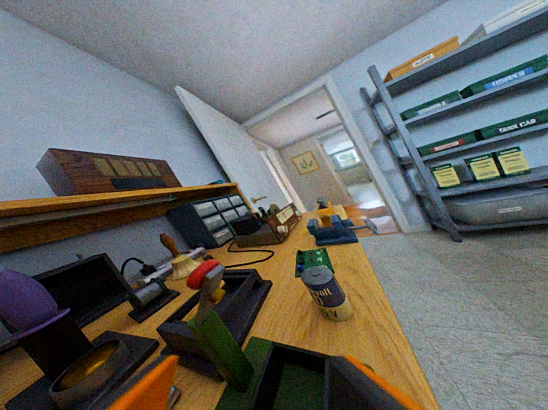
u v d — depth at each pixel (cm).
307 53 104.3
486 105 103.2
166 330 15.7
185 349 14.9
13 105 42.9
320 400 9.1
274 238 40.6
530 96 95.7
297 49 98.9
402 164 128.1
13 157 38.8
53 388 14.2
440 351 55.2
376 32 104.0
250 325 17.0
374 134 130.2
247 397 10.2
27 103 45.4
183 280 35.6
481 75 100.2
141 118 76.5
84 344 18.6
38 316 17.0
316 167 316.5
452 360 52.0
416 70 91.6
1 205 22.8
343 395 5.0
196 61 87.2
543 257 79.0
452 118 110.7
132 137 67.9
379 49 113.8
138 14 61.4
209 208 65.3
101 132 58.4
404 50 109.4
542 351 48.2
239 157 117.1
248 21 75.2
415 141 121.9
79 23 59.1
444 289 77.7
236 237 46.9
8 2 49.8
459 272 84.8
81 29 60.9
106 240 45.8
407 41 107.5
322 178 320.0
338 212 54.9
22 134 41.8
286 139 277.3
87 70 65.0
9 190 36.1
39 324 17.0
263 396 9.2
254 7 70.3
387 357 11.1
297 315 16.9
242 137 146.7
